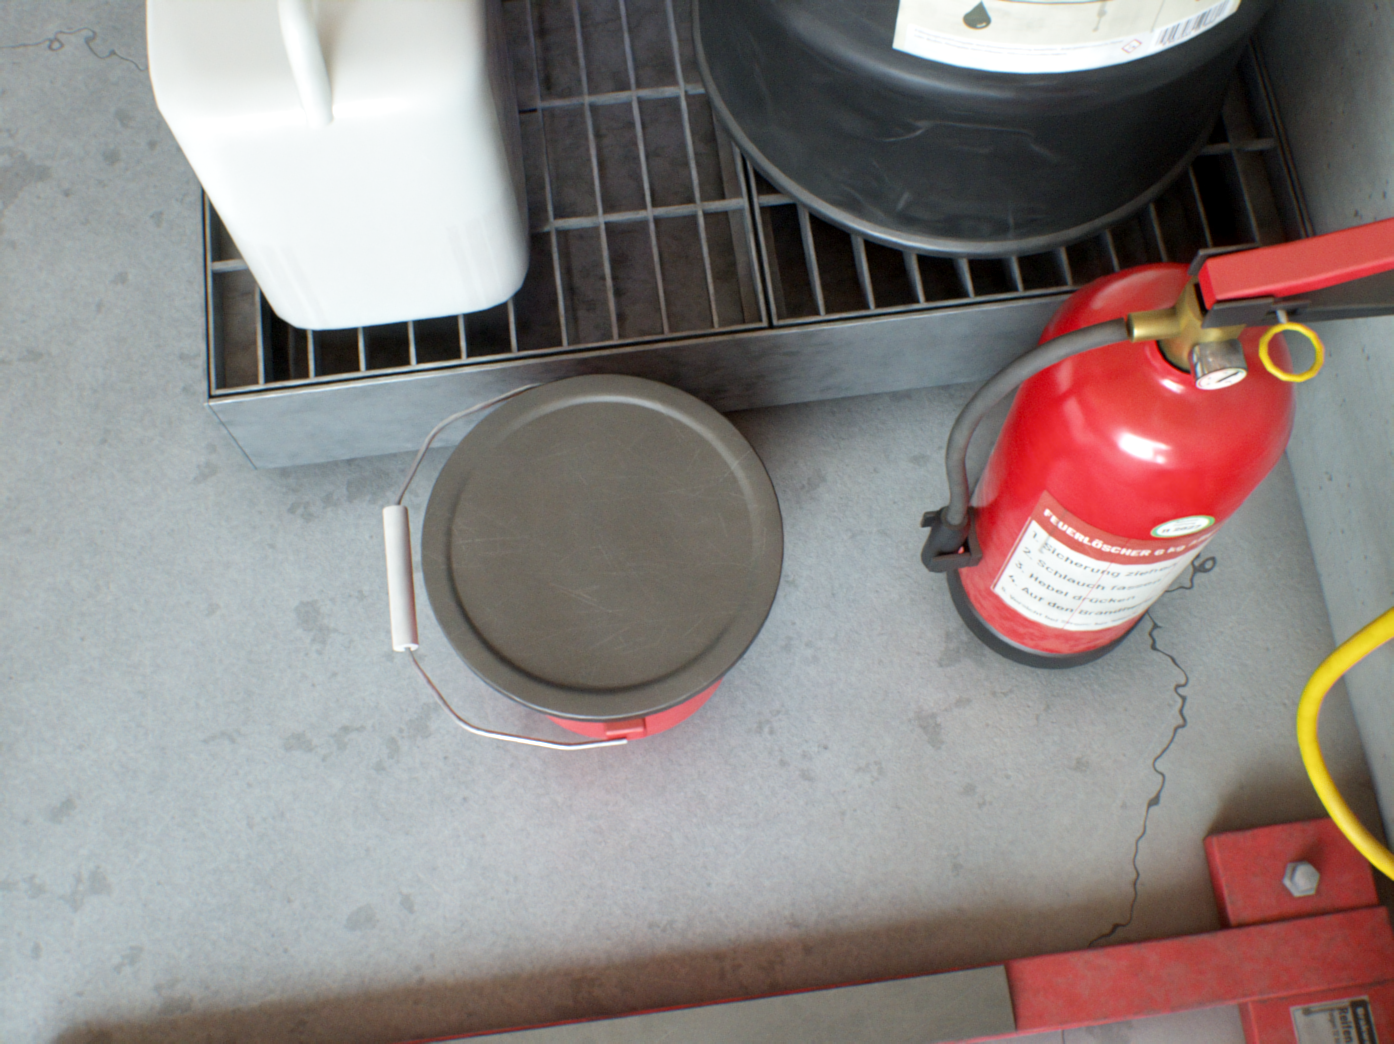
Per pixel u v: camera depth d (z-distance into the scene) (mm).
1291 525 1262
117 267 1335
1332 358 1174
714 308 1156
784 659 1229
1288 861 1154
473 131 954
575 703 1009
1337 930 1135
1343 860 1154
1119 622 1126
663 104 1354
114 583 1249
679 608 1031
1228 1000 1121
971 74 965
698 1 1192
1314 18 1129
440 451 1283
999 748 1207
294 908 1172
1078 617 1101
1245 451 873
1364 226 781
